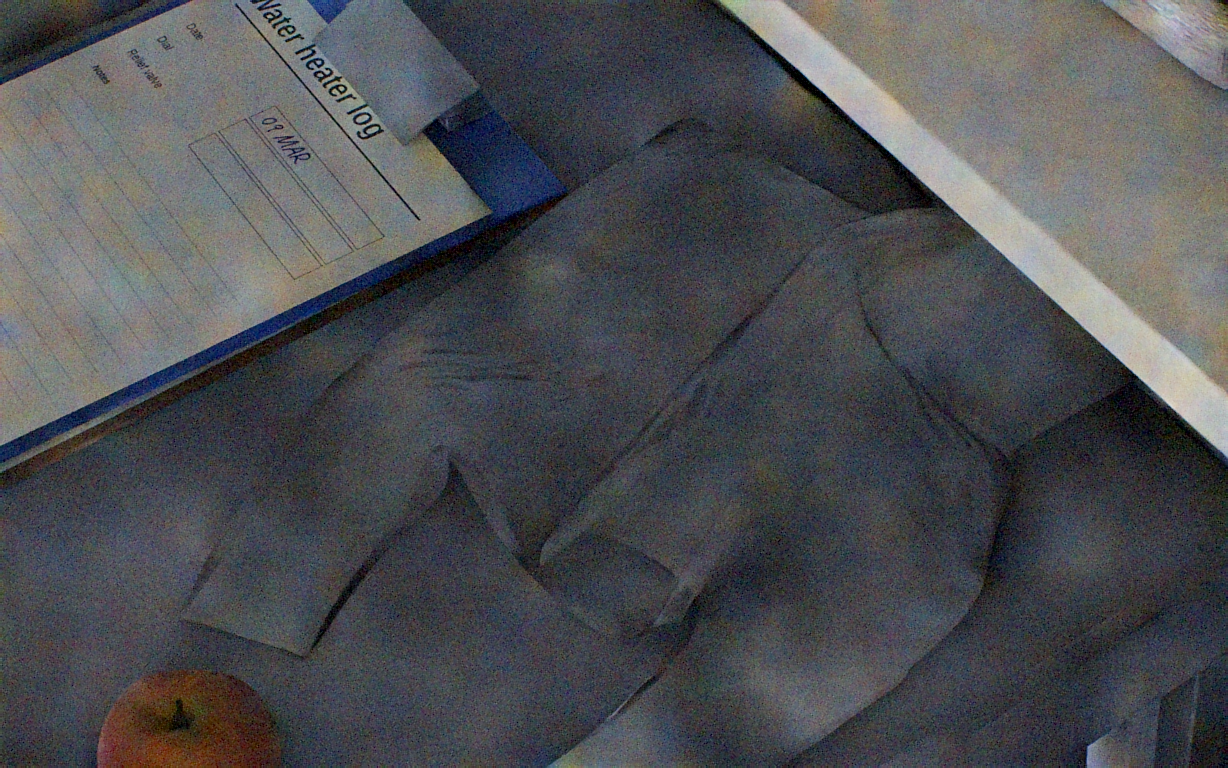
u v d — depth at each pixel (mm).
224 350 1382
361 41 1503
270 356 1397
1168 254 740
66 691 1268
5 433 1356
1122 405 1359
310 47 1515
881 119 791
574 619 1286
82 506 1338
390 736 1247
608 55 1532
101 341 1390
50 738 1252
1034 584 1291
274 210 1440
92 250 1430
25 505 1340
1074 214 751
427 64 1482
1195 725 1069
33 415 1362
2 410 1365
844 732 1241
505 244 1442
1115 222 749
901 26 802
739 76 1518
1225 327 723
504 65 1530
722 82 1516
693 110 1502
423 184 1445
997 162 765
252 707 1186
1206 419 719
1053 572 1295
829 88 807
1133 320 728
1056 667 1003
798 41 811
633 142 1487
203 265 1418
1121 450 1341
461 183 1443
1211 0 761
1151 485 1326
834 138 1485
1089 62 790
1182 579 1026
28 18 1590
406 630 1285
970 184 766
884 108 787
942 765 984
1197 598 1027
